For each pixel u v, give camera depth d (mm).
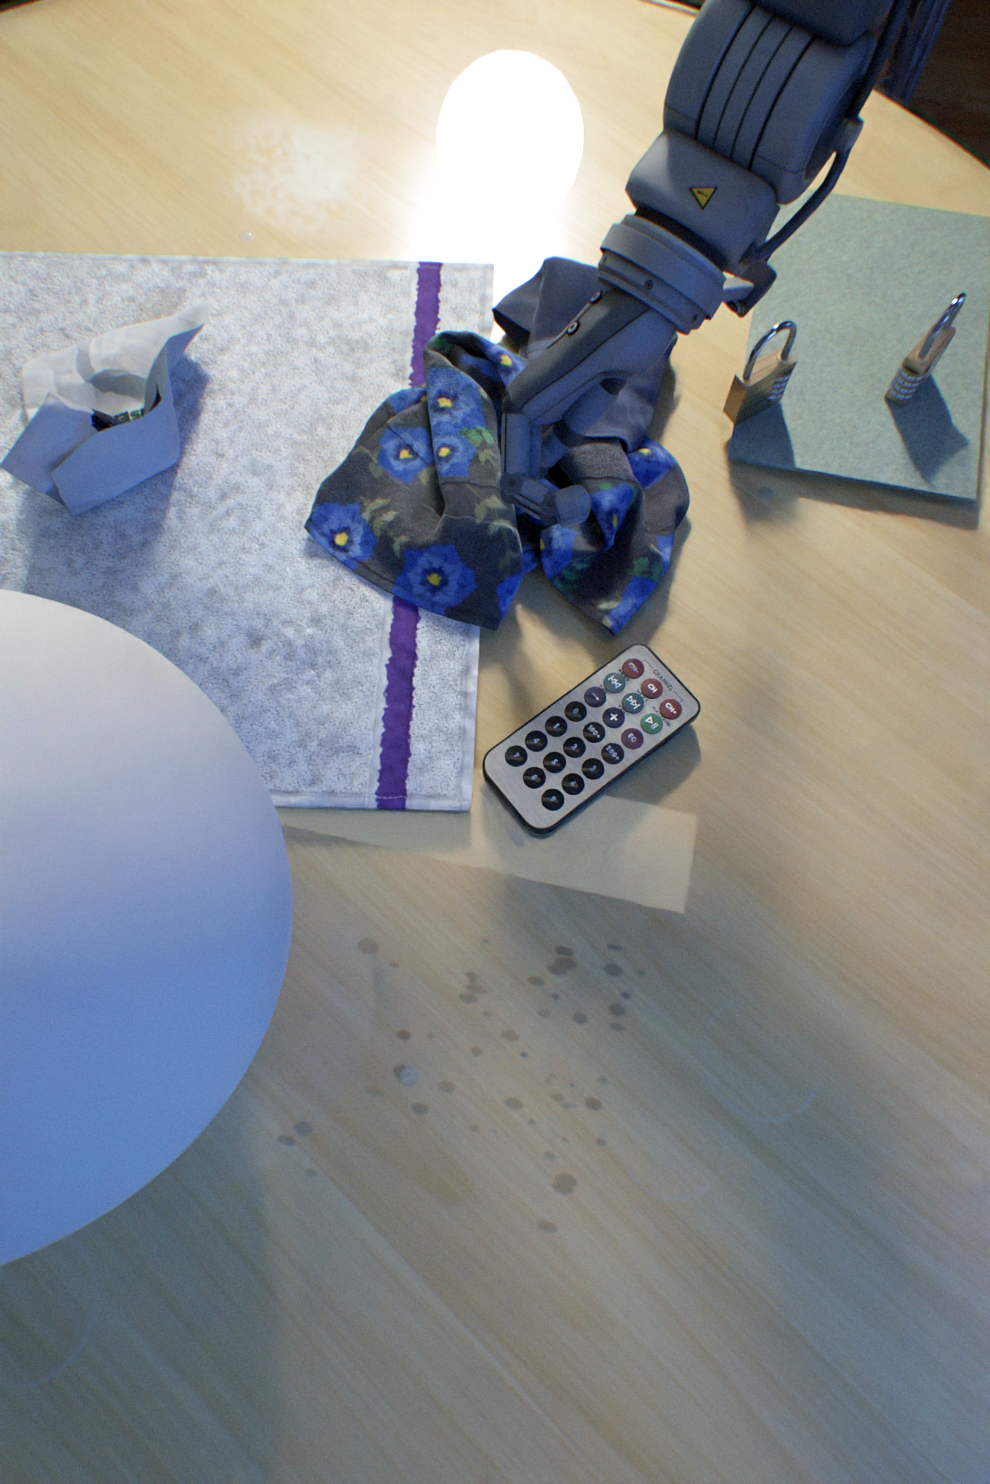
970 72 1834
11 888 273
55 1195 300
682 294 451
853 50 404
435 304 666
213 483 615
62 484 564
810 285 671
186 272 676
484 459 578
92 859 289
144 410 630
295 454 623
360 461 598
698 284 448
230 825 339
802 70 406
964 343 653
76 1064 285
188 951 311
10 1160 282
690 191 439
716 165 440
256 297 668
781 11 405
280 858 381
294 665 570
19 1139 281
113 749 308
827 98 407
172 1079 314
